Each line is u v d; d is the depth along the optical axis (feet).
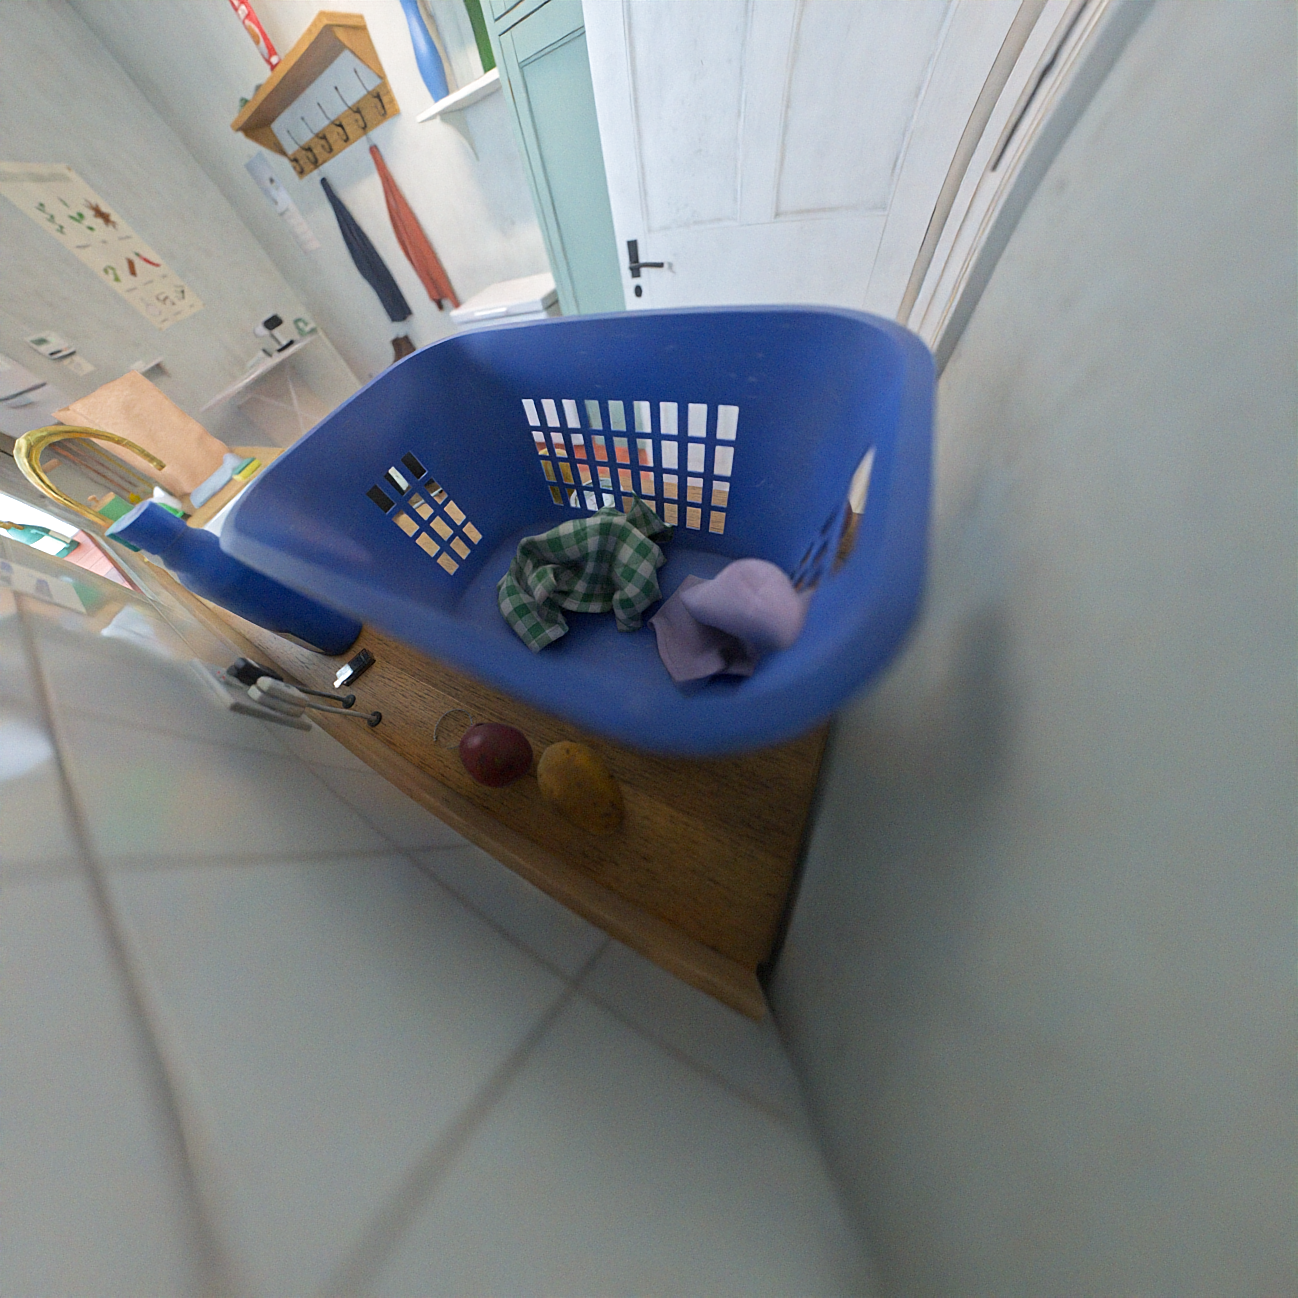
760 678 0.910
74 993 0.214
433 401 1.377
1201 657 0.233
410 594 1.495
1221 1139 0.166
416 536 1.494
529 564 1.465
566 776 1.033
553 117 3.290
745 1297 0.229
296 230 6.849
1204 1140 0.169
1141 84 0.513
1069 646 0.369
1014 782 0.391
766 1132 0.401
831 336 0.805
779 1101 0.472
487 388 1.392
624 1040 0.483
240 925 0.343
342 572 1.196
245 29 4.538
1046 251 0.615
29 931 0.231
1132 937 0.220
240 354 8.058
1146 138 0.454
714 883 1.014
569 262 4.634
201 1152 0.181
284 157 5.576
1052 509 0.456
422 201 5.631
